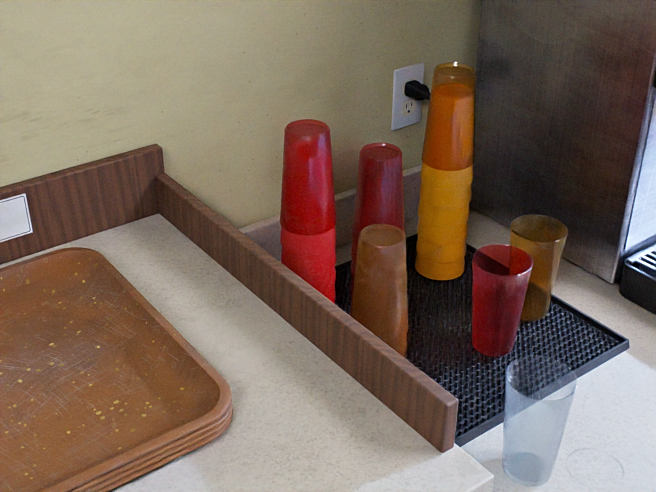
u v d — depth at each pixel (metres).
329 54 1.468
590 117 1.428
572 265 1.576
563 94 1.459
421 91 1.563
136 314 1.075
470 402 1.261
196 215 1.242
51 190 1.231
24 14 1.141
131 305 1.087
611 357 1.349
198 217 1.238
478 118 1.638
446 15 1.591
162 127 1.334
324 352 1.059
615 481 1.138
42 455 0.884
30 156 1.226
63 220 1.262
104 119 1.271
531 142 1.549
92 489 0.845
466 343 1.377
